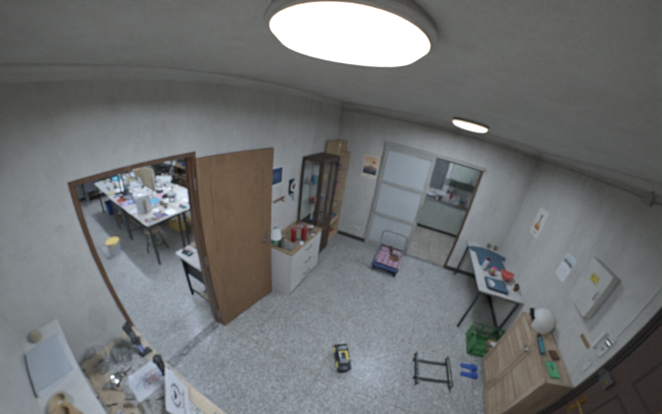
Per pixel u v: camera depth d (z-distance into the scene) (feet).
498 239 11.734
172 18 1.303
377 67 2.963
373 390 6.526
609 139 1.932
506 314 8.738
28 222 1.917
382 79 3.810
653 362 1.721
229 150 6.214
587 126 1.977
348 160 13.758
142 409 2.637
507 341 6.360
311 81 5.453
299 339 8.134
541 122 3.067
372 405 6.018
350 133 13.162
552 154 7.670
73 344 2.763
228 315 7.985
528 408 4.160
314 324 8.922
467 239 12.574
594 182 4.930
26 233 1.902
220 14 1.375
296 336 8.239
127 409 2.535
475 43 1.319
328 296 10.547
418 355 7.956
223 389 5.718
